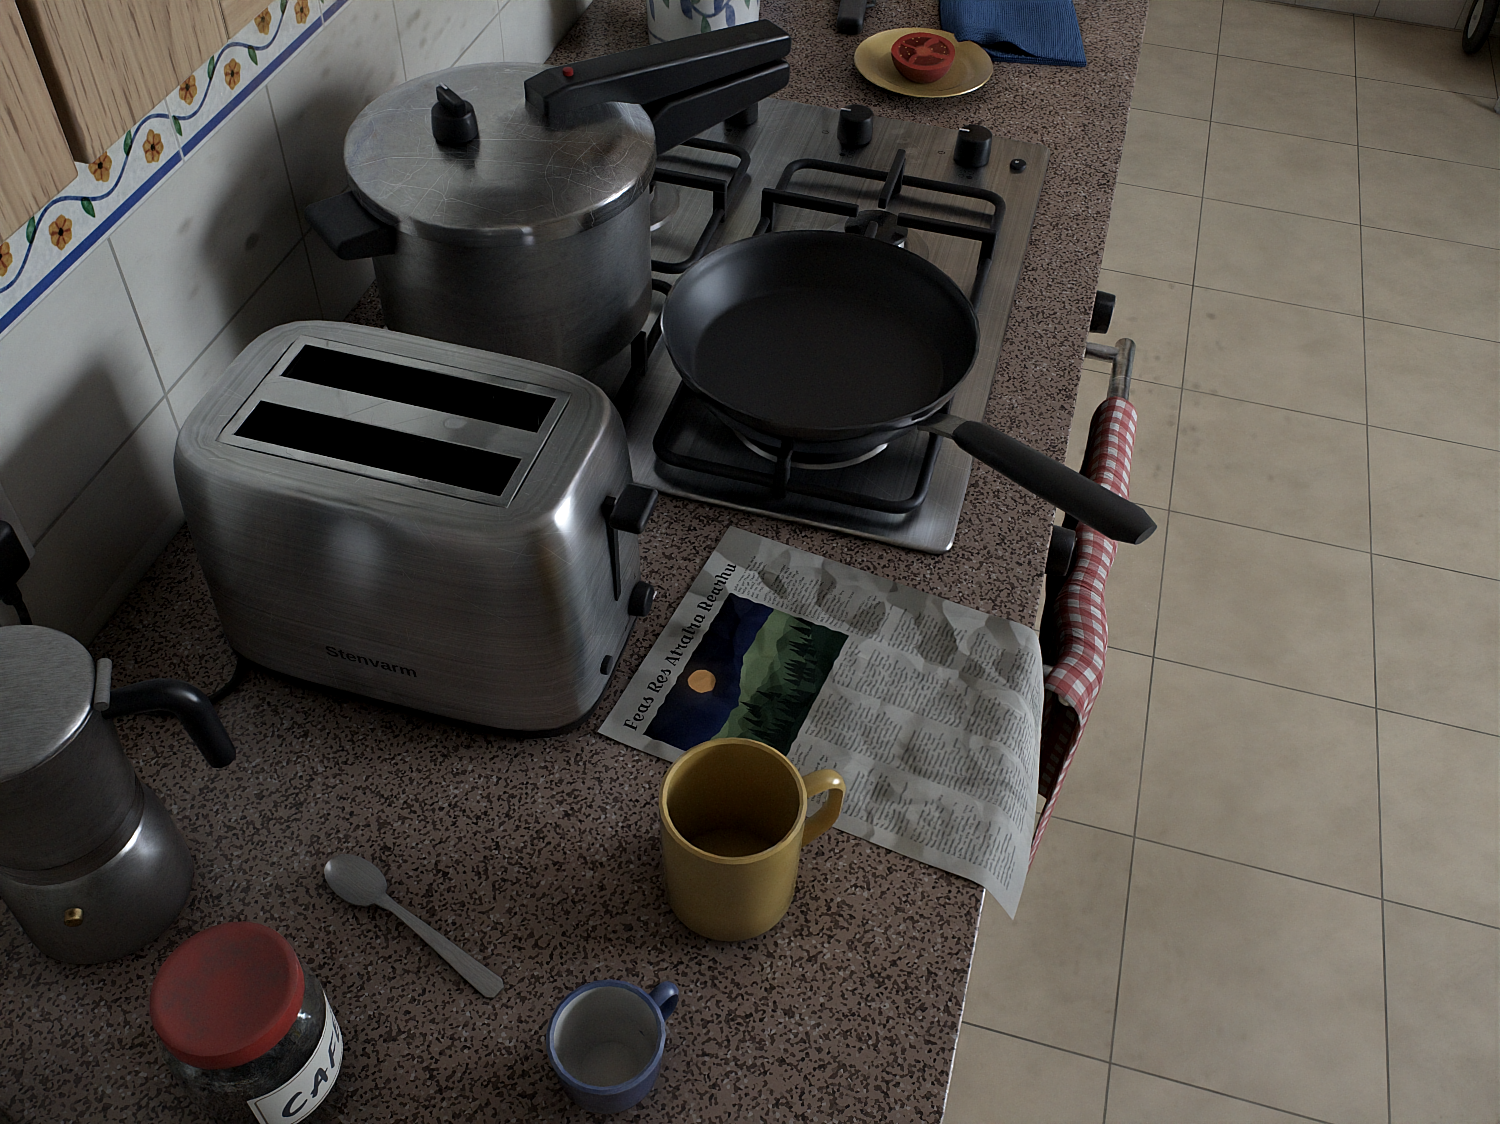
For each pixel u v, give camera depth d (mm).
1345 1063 1705
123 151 872
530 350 1033
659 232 1285
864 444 1013
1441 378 2604
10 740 662
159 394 965
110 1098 742
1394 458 2450
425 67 1241
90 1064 754
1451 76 3388
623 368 1152
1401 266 2844
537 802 874
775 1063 766
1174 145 3134
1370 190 3033
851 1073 764
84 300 868
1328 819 1941
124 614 967
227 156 981
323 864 840
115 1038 764
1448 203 3007
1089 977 1771
